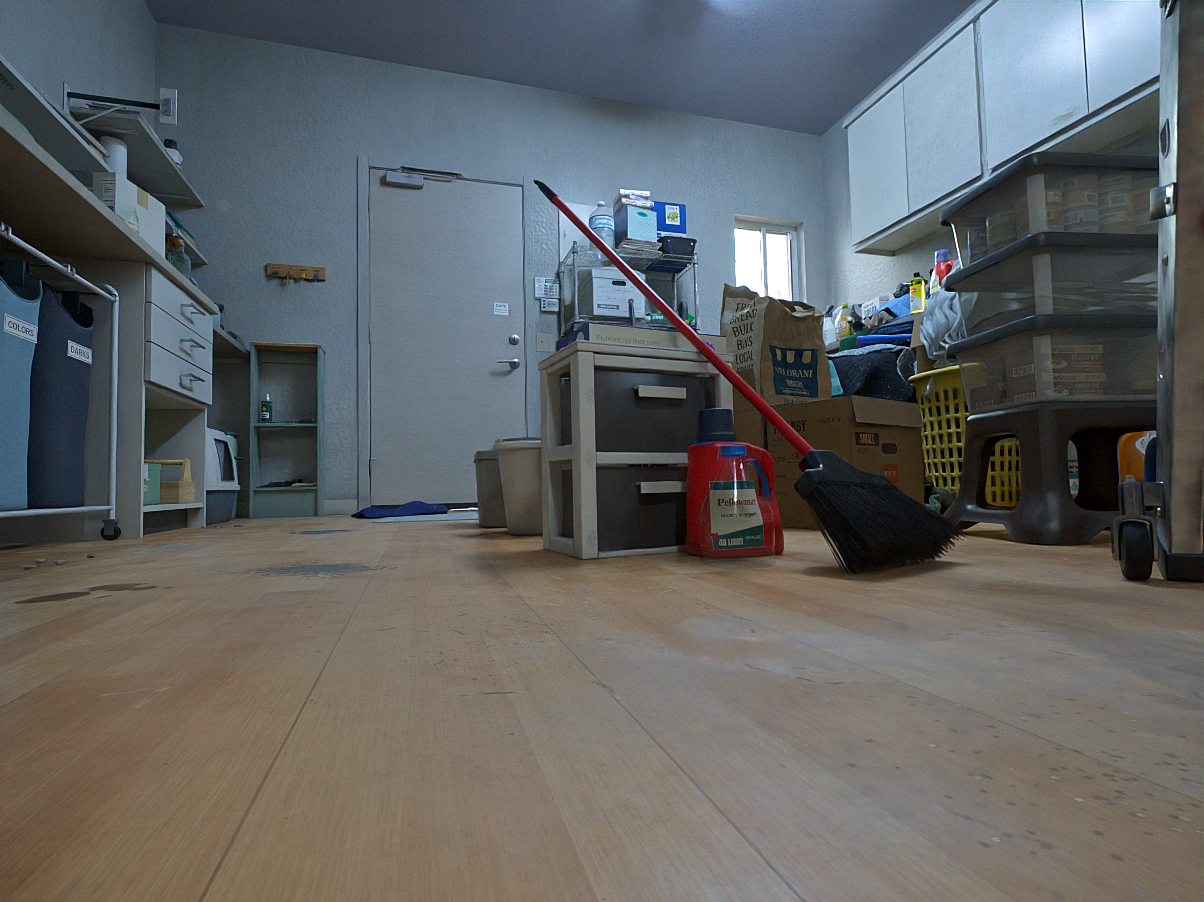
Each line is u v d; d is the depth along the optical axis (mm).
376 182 3510
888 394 2417
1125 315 1255
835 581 813
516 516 1697
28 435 1499
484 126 3710
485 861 222
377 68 3544
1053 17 2490
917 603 660
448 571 990
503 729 342
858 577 842
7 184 1419
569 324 3523
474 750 315
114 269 1889
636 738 326
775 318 1878
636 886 206
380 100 3539
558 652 497
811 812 250
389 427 3460
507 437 3652
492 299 3669
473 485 3578
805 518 1696
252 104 3340
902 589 745
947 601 667
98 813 261
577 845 230
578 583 842
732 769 289
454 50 3482
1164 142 683
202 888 210
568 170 3852
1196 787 263
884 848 224
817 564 980
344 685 425
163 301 2005
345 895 205
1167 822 237
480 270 3658
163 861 226
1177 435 710
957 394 2143
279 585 881
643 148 4011
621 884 207
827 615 611
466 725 349
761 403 1106
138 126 2523
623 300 3471
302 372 3341
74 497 1686
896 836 232
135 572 1062
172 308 2078
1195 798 254
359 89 3508
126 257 1871
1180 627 534
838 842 229
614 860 221
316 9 3164
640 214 3596
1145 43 2177
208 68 3286
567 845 231
